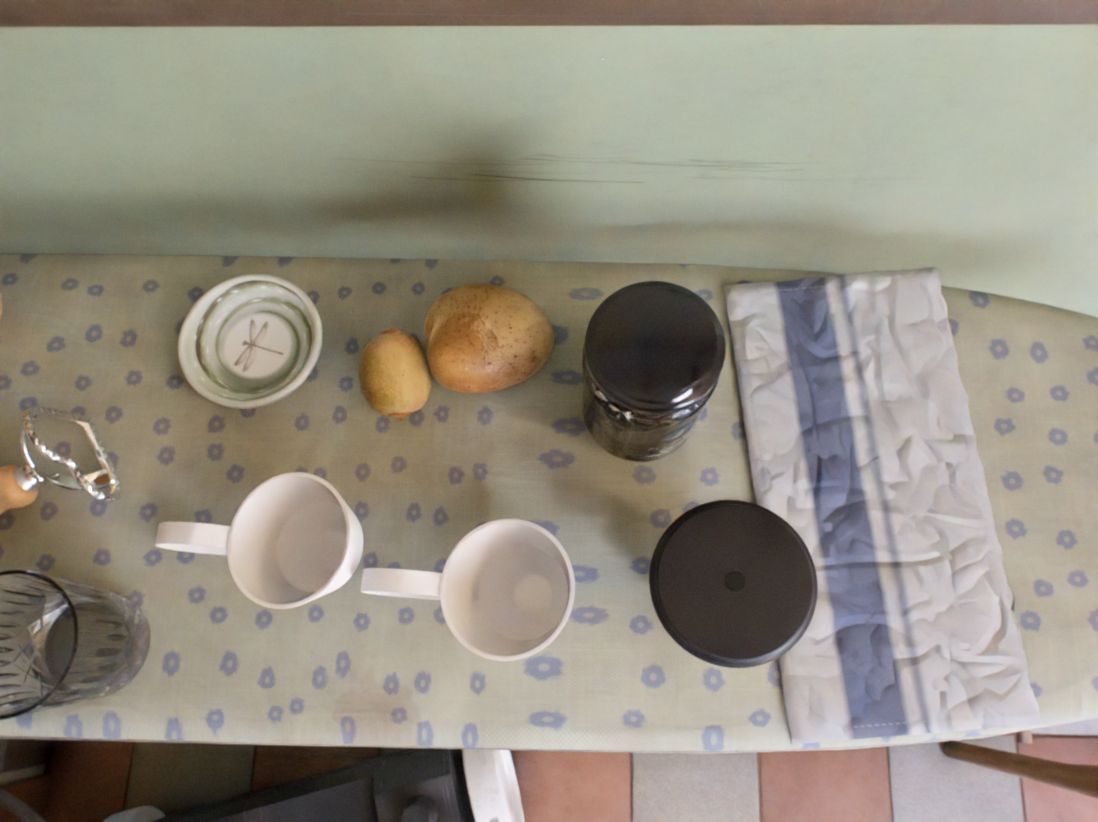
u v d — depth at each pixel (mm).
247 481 552
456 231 641
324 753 1329
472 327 510
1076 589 516
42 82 480
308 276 594
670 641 515
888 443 542
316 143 532
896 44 433
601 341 432
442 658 517
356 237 655
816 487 534
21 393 574
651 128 508
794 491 534
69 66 466
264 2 415
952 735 502
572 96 480
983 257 661
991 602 512
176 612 530
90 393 573
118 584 536
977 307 571
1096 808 1271
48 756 1333
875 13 412
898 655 505
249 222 636
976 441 543
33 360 581
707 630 409
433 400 563
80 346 583
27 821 389
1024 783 1284
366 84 475
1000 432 544
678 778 1302
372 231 645
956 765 1294
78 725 518
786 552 418
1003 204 583
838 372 555
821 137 512
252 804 1139
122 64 463
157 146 540
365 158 547
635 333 432
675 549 420
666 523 535
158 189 592
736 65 451
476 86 474
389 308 584
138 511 549
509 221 624
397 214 618
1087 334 563
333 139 528
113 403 570
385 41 440
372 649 520
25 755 1277
